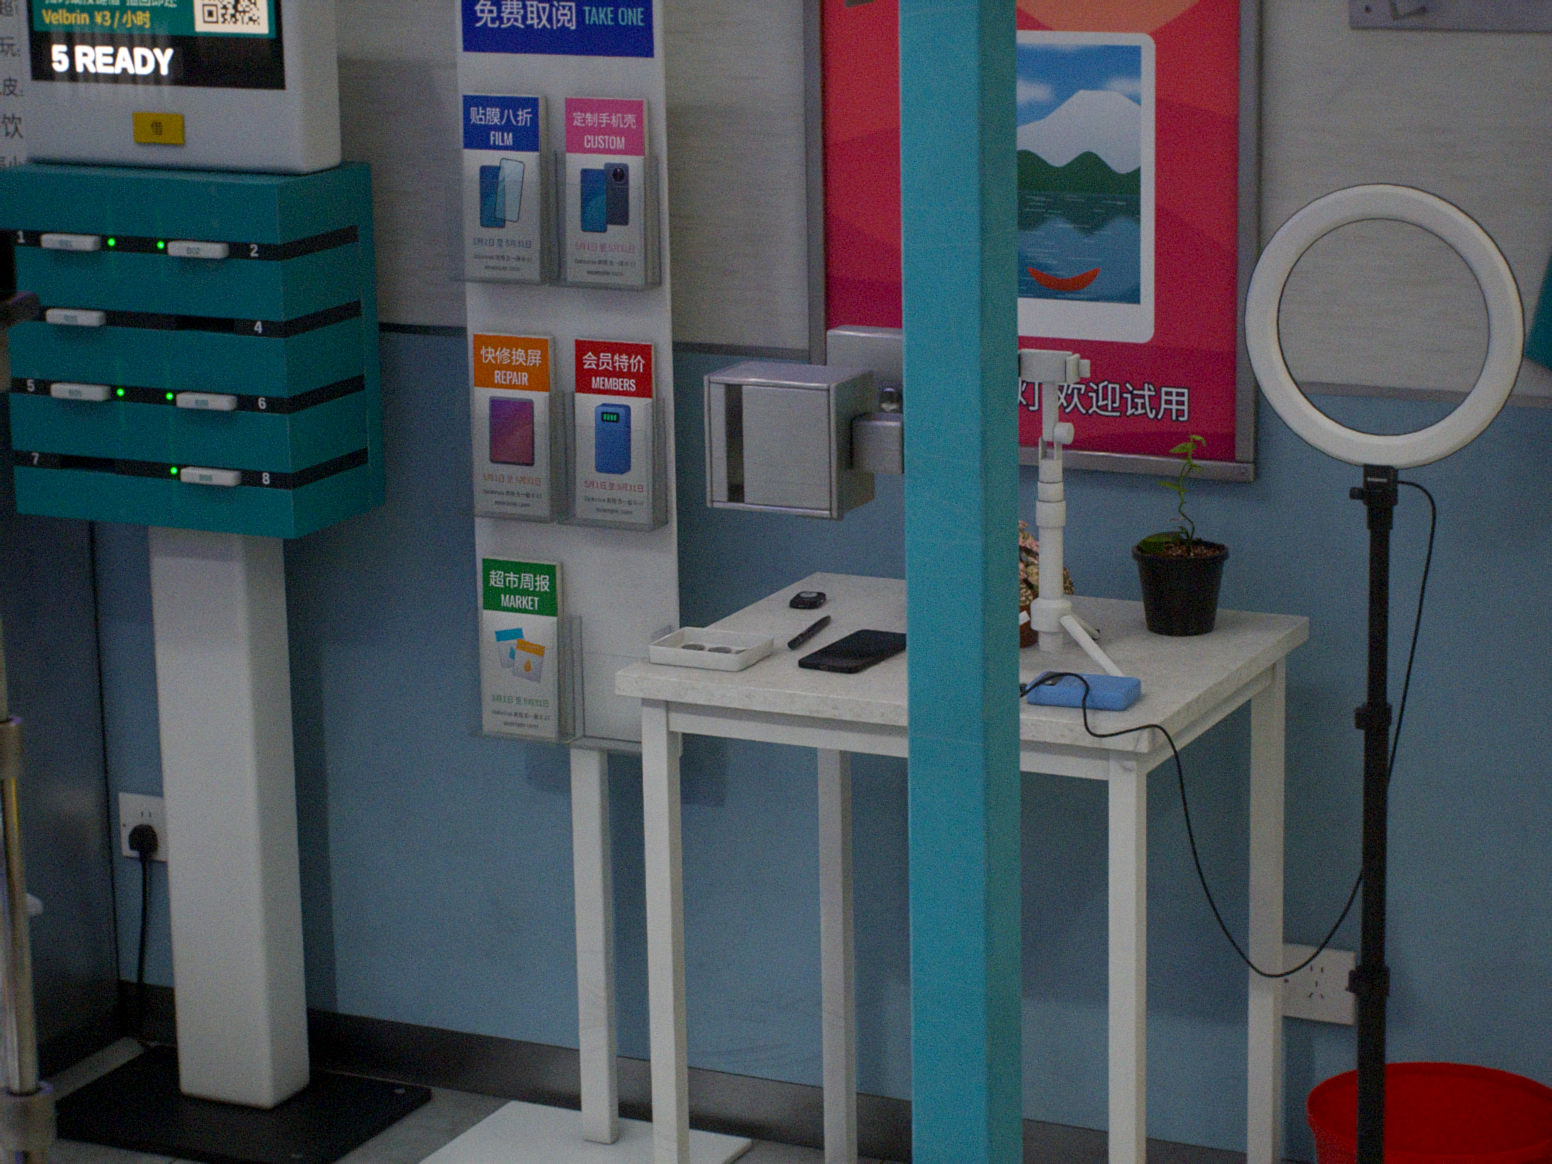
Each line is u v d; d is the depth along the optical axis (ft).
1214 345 14.212
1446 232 11.345
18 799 4.472
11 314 4.293
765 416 5.687
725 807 15.572
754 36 14.777
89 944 16.873
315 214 15.030
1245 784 14.557
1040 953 15.092
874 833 15.299
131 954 17.063
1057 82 14.257
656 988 13.830
